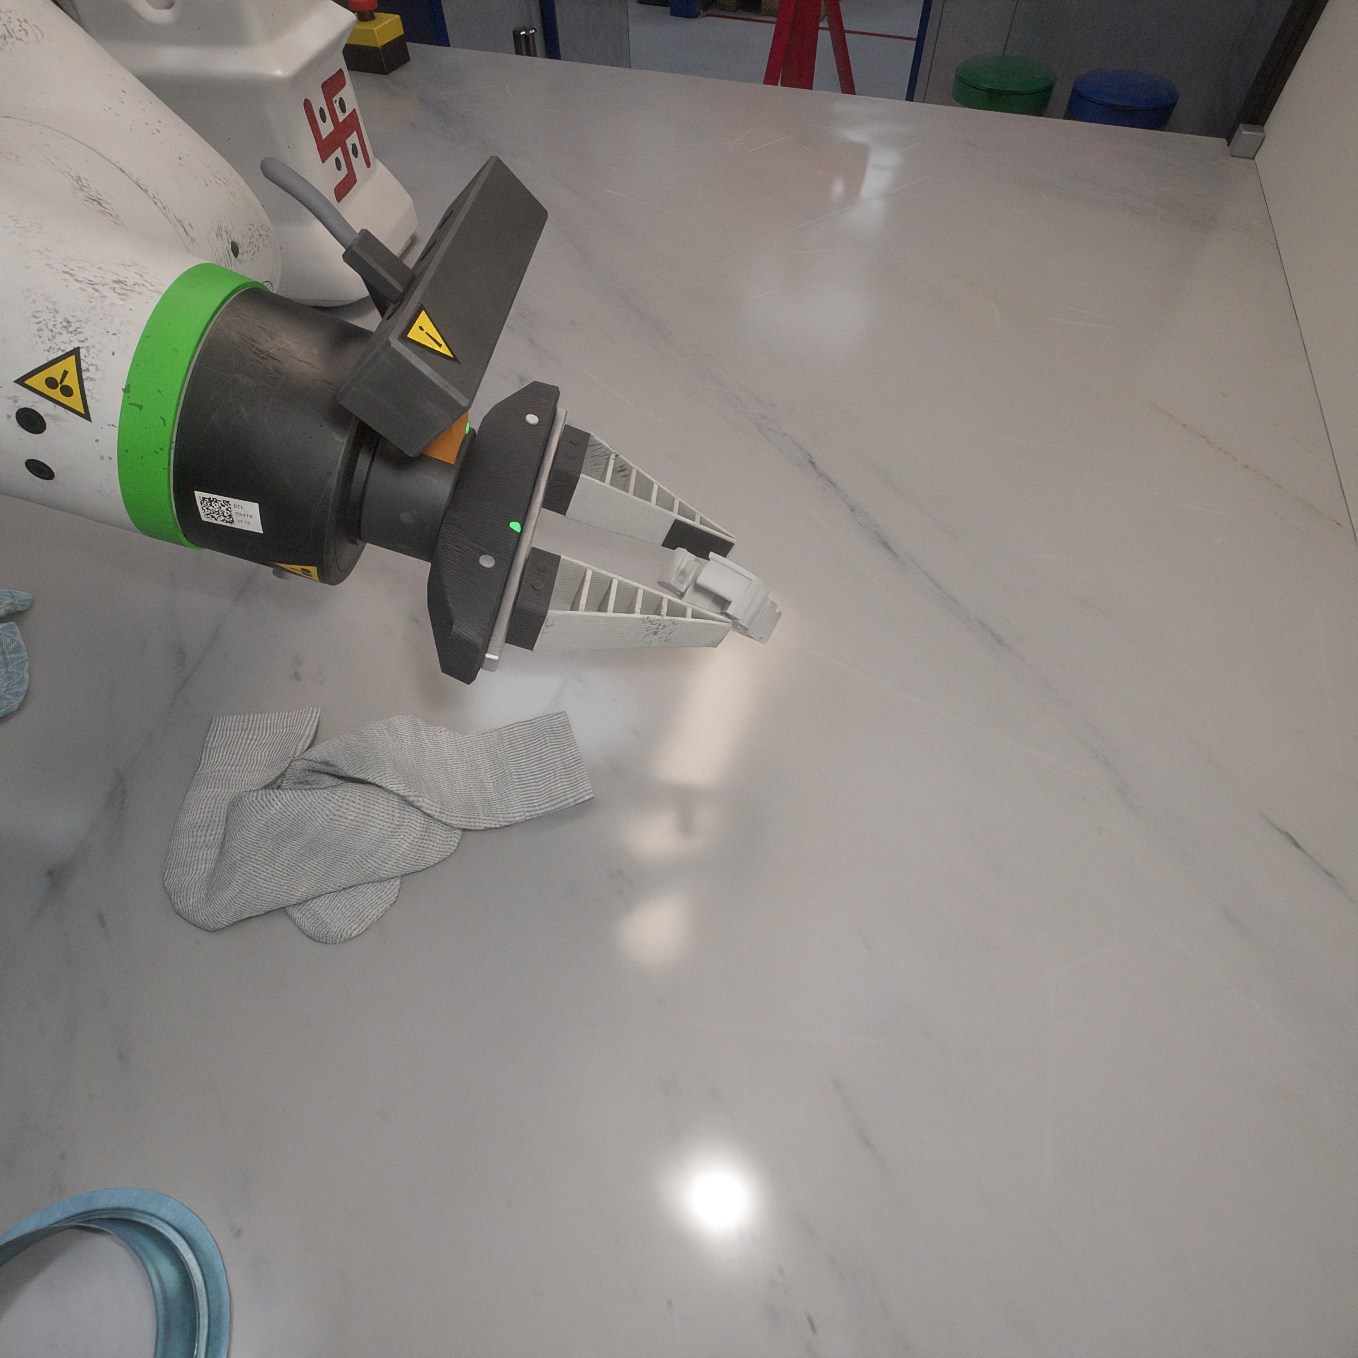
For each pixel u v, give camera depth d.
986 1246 0.314
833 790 0.437
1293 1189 0.326
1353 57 0.765
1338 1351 0.296
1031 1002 0.370
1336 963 0.382
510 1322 0.299
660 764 0.446
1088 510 0.577
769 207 0.875
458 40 2.976
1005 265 0.799
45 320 0.235
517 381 0.671
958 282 0.777
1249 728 0.463
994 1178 0.328
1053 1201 0.323
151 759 0.446
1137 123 2.208
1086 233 0.842
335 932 0.380
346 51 1.112
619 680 0.481
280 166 0.205
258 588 0.525
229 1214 0.319
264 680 0.479
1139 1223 0.319
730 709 0.469
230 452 0.255
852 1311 0.302
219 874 0.375
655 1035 0.360
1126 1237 0.316
